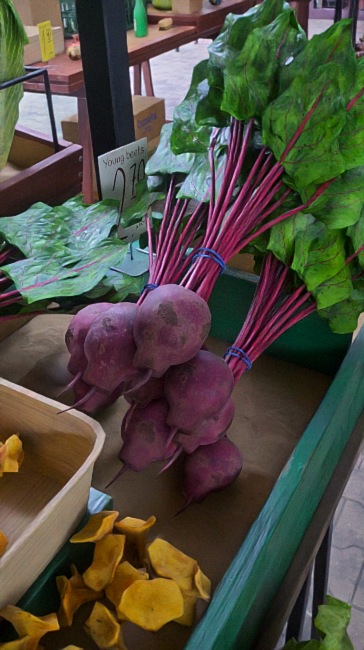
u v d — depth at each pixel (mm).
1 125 884
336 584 1539
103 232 704
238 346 621
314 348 724
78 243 691
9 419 539
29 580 455
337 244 639
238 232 553
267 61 594
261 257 698
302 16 4297
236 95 571
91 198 2665
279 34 606
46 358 754
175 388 500
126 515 576
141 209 762
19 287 609
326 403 627
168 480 609
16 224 700
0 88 830
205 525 569
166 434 567
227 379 504
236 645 547
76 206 765
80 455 511
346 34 623
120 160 787
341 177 601
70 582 466
